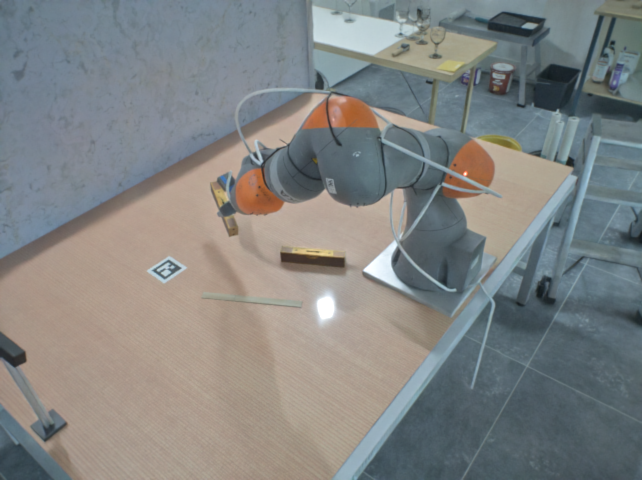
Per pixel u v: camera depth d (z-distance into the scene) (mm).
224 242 1784
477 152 1317
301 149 1151
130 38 1817
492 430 2046
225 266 1692
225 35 2139
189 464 1188
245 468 1178
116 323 1518
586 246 2414
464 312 1520
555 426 2052
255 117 2464
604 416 2080
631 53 3859
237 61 2243
